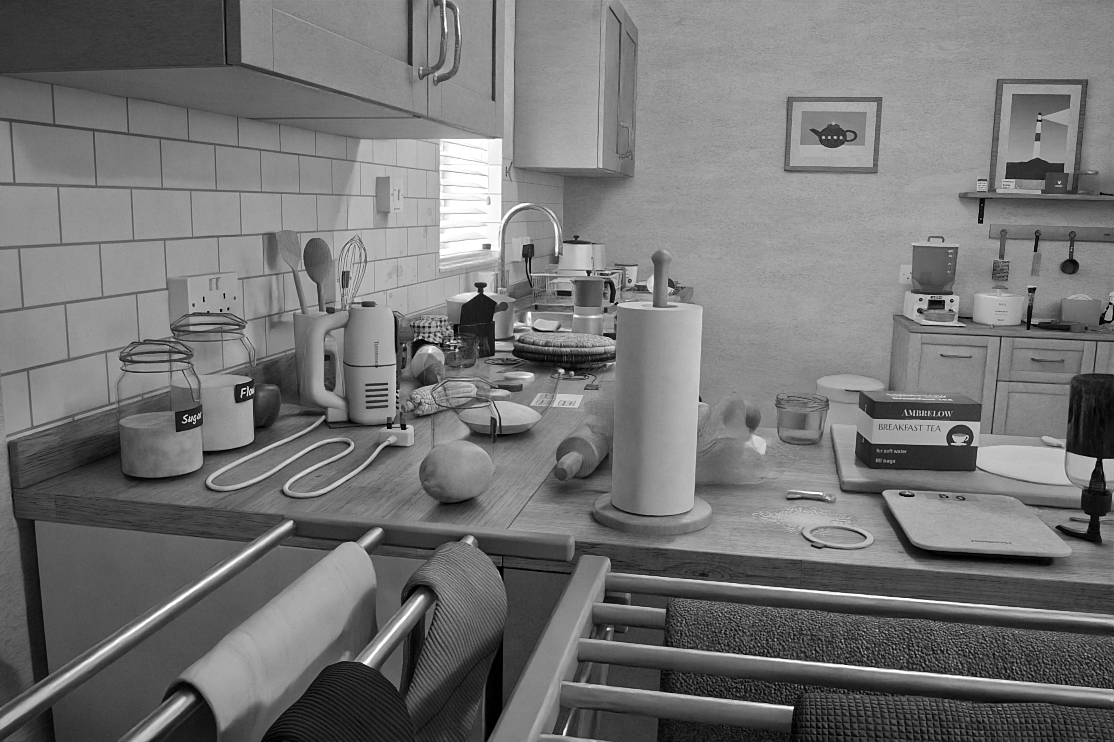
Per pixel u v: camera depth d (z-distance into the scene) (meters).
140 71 1.046
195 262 1.503
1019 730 0.571
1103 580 0.908
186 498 1.114
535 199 3.856
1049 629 0.765
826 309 4.268
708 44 4.178
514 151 3.455
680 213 4.326
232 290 1.552
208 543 1.092
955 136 4.040
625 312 1.024
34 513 1.134
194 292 1.444
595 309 2.586
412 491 1.162
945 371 3.782
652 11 4.202
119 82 1.144
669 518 1.039
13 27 1.033
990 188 4.024
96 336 1.278
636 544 0.992
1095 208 3.976
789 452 1.384
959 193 4.060
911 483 1.177
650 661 0.691
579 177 4.389
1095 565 0.948
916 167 4.093
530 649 1.034
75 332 1.236
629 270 4.269
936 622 0.723
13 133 1.109
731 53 4.166
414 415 1.563
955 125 4.033
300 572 1.074
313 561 1.068
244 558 0.810
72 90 1.203
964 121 4.023
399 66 1.430
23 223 1.134
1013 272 4.084
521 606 1.028
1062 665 0.685
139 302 1.367
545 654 0.672
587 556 0.864
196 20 0.989
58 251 1.196
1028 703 0.585
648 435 1.027
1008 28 3.927
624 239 4.396
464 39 1.763
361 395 1.482
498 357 2.207
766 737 0.720
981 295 3.868
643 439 1.029
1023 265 4.071
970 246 4.102
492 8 1.935
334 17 1.218
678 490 1.043
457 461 1.088
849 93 4.096
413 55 1.484
